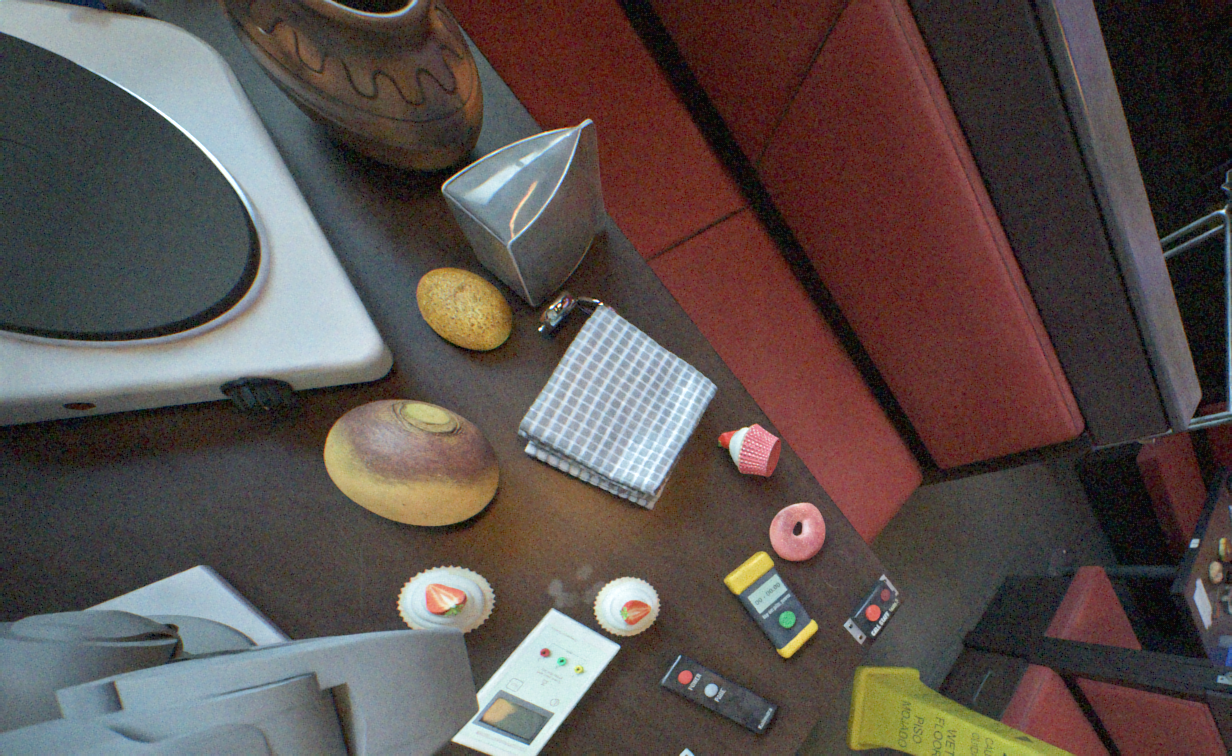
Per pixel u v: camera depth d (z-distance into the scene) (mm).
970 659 1948
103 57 305
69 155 291
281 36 315
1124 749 1735
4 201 278
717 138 898
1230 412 1601
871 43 605
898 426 1202
